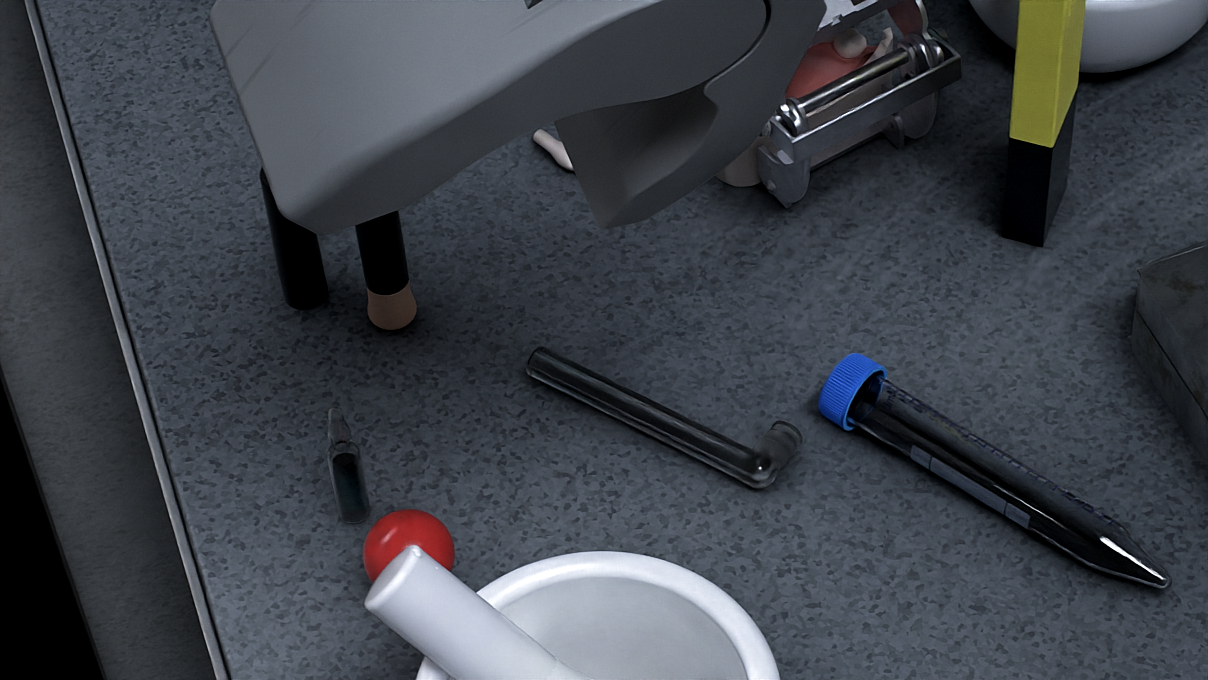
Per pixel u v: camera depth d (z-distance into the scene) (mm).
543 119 642
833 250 938
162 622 1588
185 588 1571
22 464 1438
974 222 942
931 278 928
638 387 908
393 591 766
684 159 688
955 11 1003
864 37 957
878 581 856
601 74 633
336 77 648
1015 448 883
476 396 911
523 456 895
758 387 905
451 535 878
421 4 636
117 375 1427
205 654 1622
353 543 878
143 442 1470
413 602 767
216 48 1017
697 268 937
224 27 680
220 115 996
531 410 906
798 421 896
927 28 999
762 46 648
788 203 948
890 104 912
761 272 935
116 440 1463
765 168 943
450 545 849
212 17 684
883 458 884
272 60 665
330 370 922
